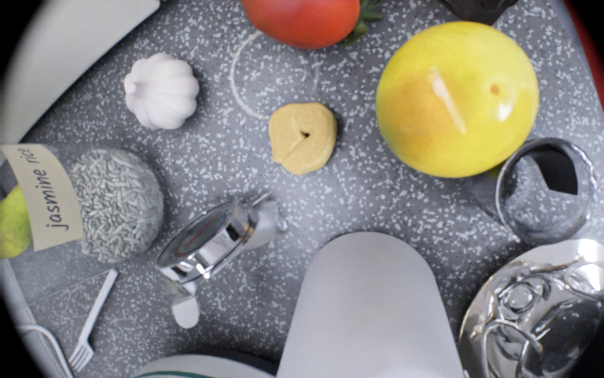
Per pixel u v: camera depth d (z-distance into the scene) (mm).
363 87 189
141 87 171
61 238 135
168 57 191
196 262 145
